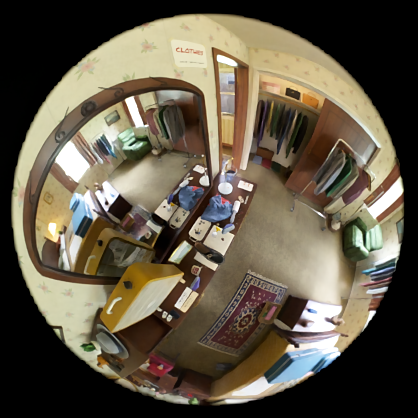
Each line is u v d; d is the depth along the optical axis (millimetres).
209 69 335
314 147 1036
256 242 1621
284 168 2320
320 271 1152
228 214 1003
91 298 273
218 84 478
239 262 1511
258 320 958
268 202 1923
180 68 232
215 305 1234
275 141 1969
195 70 291
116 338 193
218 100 599
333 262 1131
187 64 229
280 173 2245
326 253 1269
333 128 568
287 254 1451
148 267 436
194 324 1085
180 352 757
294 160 2023
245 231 1724
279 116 1430
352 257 795
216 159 1116
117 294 292
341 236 1307
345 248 1046
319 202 1677
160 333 477
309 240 1475
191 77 317
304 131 1067
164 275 483
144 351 213
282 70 380
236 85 853
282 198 1934
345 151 623
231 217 968
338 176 765
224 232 906
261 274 1380
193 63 240
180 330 1024
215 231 958
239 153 1927
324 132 733
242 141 1672
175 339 919
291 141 1464
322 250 1322
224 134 2562
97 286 334
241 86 835
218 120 761
